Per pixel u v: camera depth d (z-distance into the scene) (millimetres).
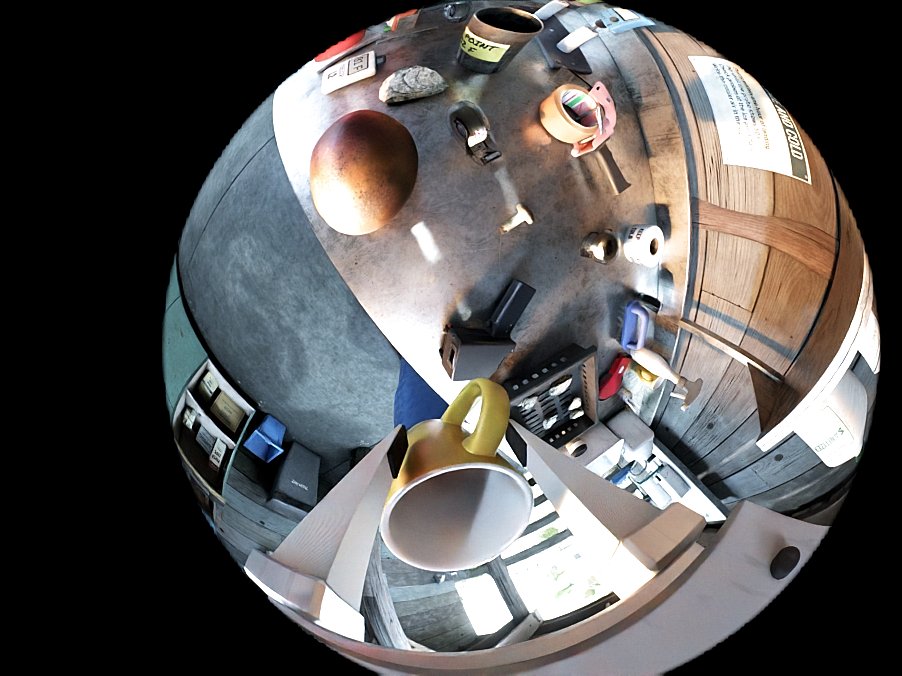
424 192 213
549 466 65
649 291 529
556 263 360
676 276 453
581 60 119
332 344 904
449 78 115
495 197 257
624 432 765
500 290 342
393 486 69
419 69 78
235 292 405
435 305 306
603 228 360
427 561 69
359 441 1292
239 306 453
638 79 138
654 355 555
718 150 182
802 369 149
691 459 855
